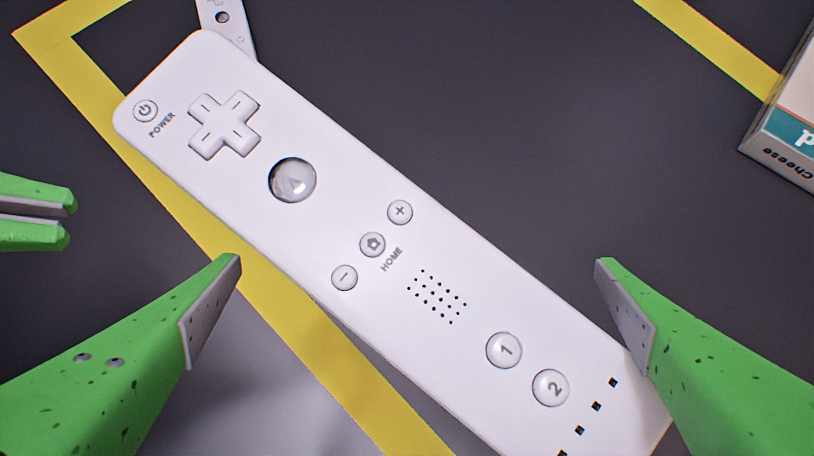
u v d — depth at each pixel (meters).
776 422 0.083
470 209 0.452
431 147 0.469
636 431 0.124
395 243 0.133
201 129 0.136
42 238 0.119
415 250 0.133
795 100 0.459
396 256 0.132
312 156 0.137
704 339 0.107
